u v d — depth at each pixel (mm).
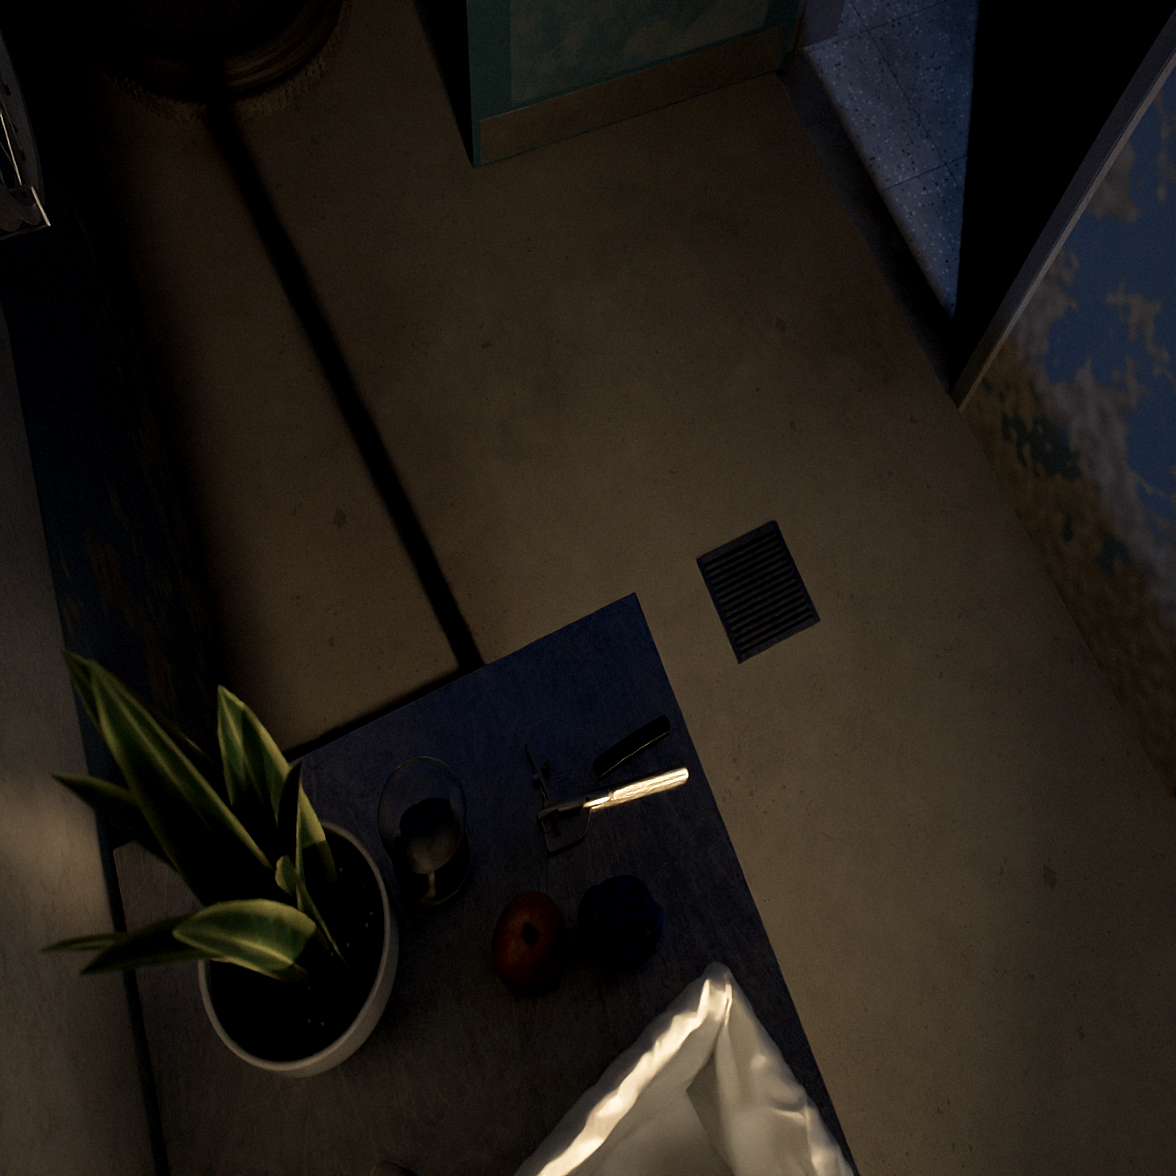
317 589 1898
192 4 2412
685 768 914
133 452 1568
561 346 2142
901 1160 1619
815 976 1712
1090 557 1900
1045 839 1830
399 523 1962
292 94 2299
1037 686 1938
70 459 1157
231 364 2062
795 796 1823
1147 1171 1646
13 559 863
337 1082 812
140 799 479
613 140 2362
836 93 2471
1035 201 2391
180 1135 791
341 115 2325
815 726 1875
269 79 2254
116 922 858
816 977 1712
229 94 2261
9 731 745
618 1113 632
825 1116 830
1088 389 1792
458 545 1954
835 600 1973
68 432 1185
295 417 2029
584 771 919
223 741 525
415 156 2298
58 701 873
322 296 2140
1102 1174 1638
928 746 1877
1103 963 1757
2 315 1055
